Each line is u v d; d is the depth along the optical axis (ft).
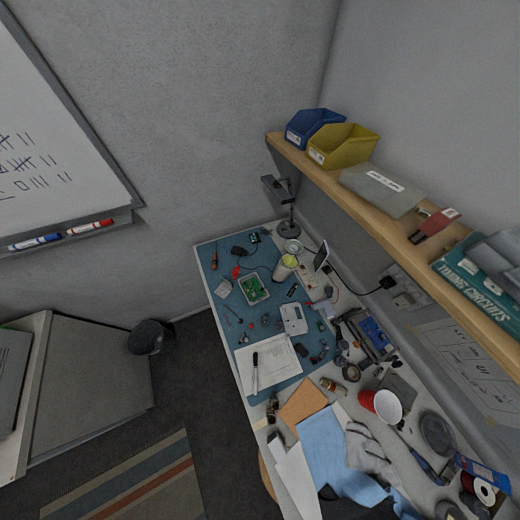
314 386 1.649
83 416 2.187
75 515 2.721
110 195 1.550
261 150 1.887
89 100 1.059
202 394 3.843
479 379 1.252
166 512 2.821
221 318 1.997
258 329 1.949
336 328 1.926
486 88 0.772
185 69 1.139
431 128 1.018
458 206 1.043
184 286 3.511
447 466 1.349
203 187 1.954
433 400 1.629
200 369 4.120
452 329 1.328
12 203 1.260
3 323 2.174
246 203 2.444
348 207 1.100
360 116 1.385
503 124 0.769
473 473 1.229
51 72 0.894
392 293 1.765
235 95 1.382
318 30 1.248
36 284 1.951
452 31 0.792
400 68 1.032
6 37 0.752
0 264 1.592
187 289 3.660
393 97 1.129
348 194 1.146
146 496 2.911
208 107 1.373
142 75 1.076
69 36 0.844
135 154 1.414
